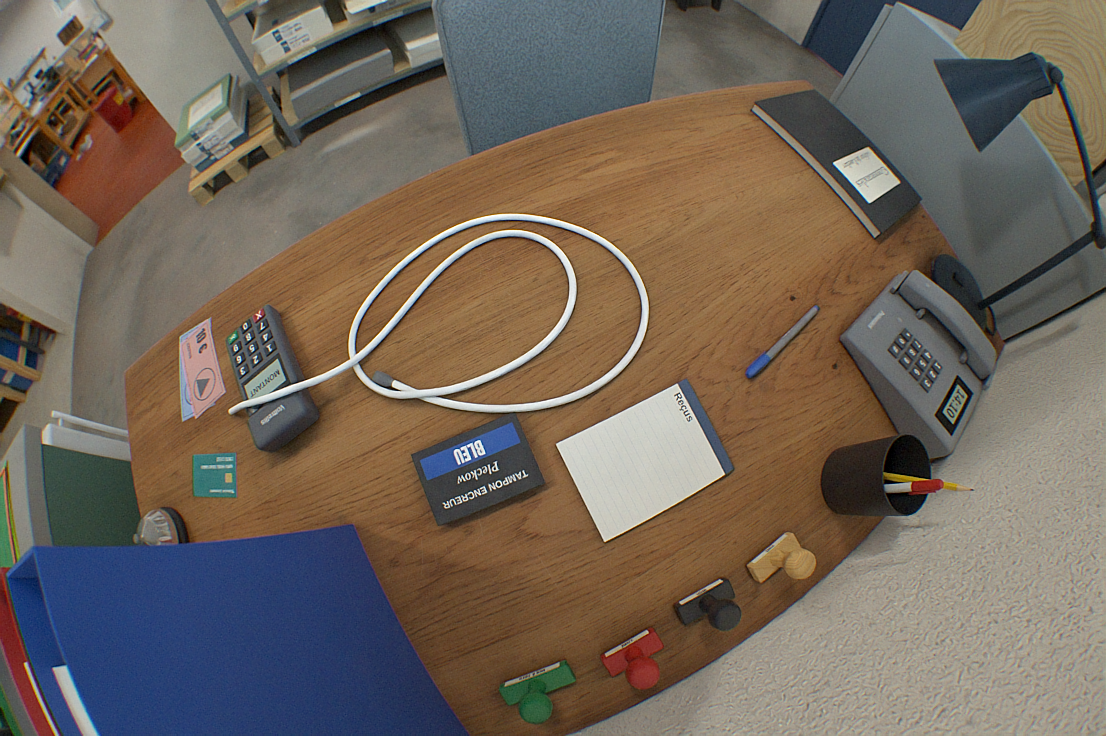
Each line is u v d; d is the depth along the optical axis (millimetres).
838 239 457
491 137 693
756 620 324
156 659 82
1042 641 66
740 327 415
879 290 436
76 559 68
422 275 431
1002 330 427
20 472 187
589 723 295
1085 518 90
